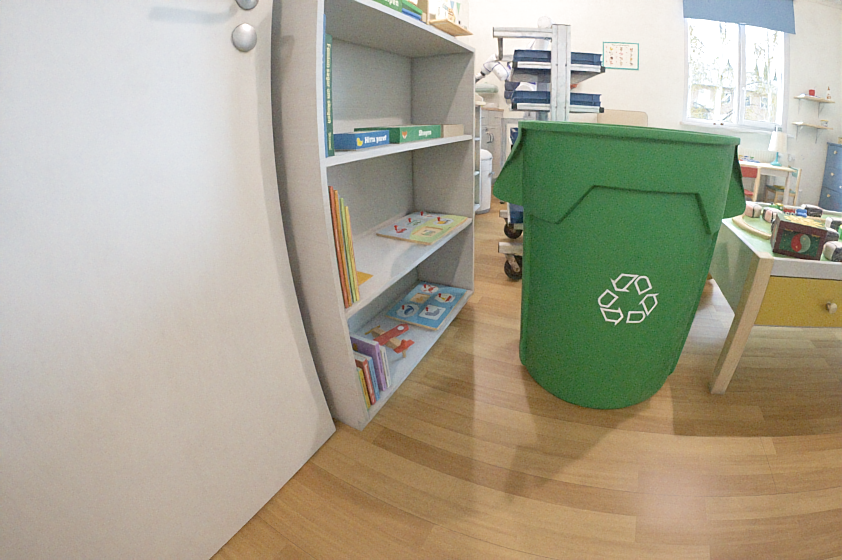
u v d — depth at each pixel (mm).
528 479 626
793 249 717
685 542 400
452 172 1317
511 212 1606
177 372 363
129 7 253
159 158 345
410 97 1298
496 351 1116
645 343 742
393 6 701
